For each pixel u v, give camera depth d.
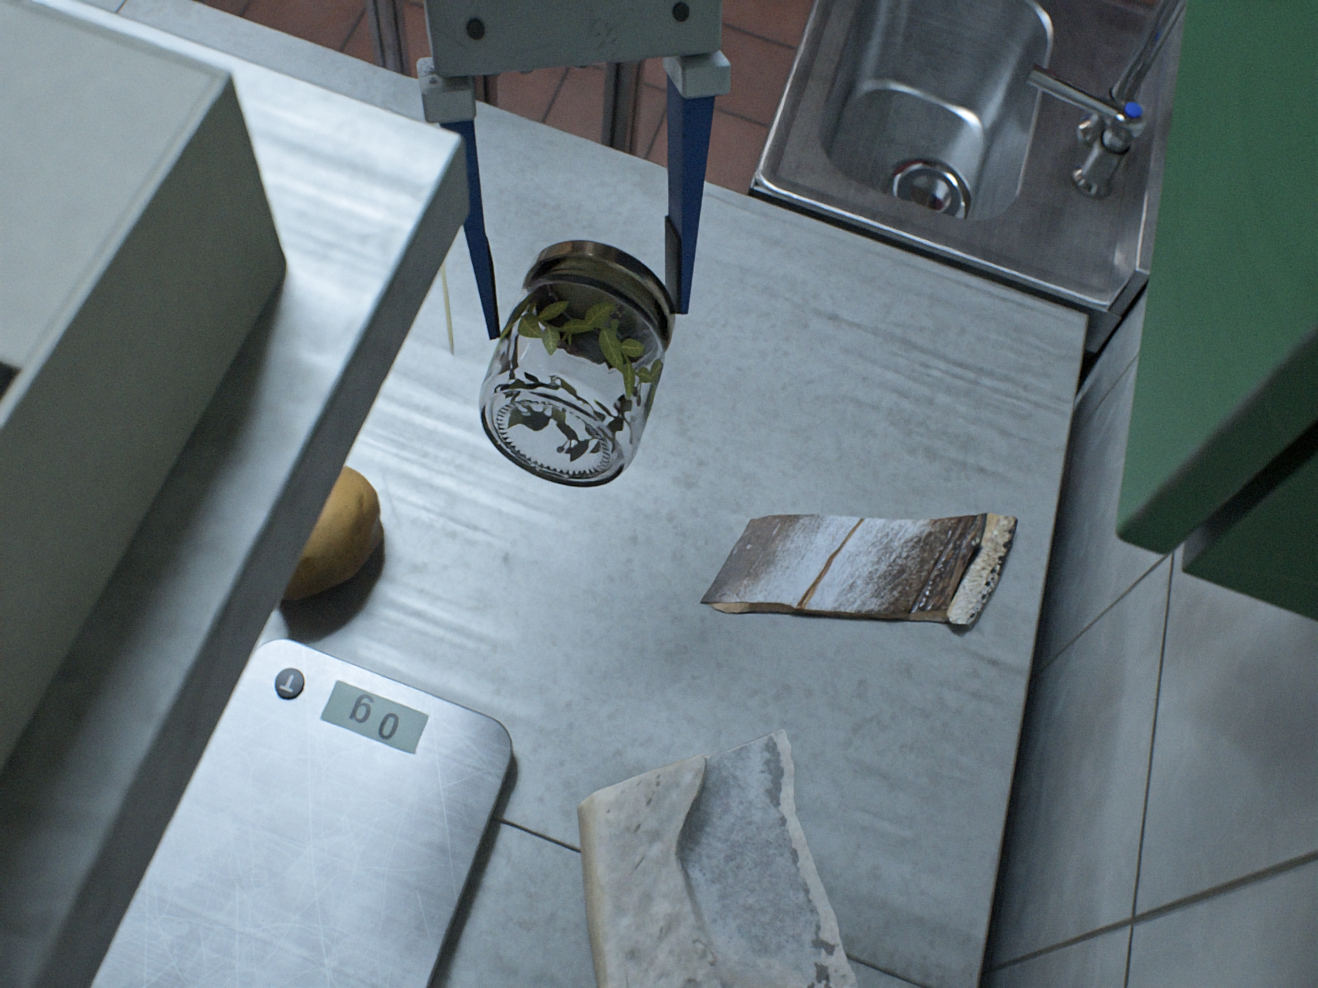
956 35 1.080
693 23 0.405
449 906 0.632
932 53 1.101
